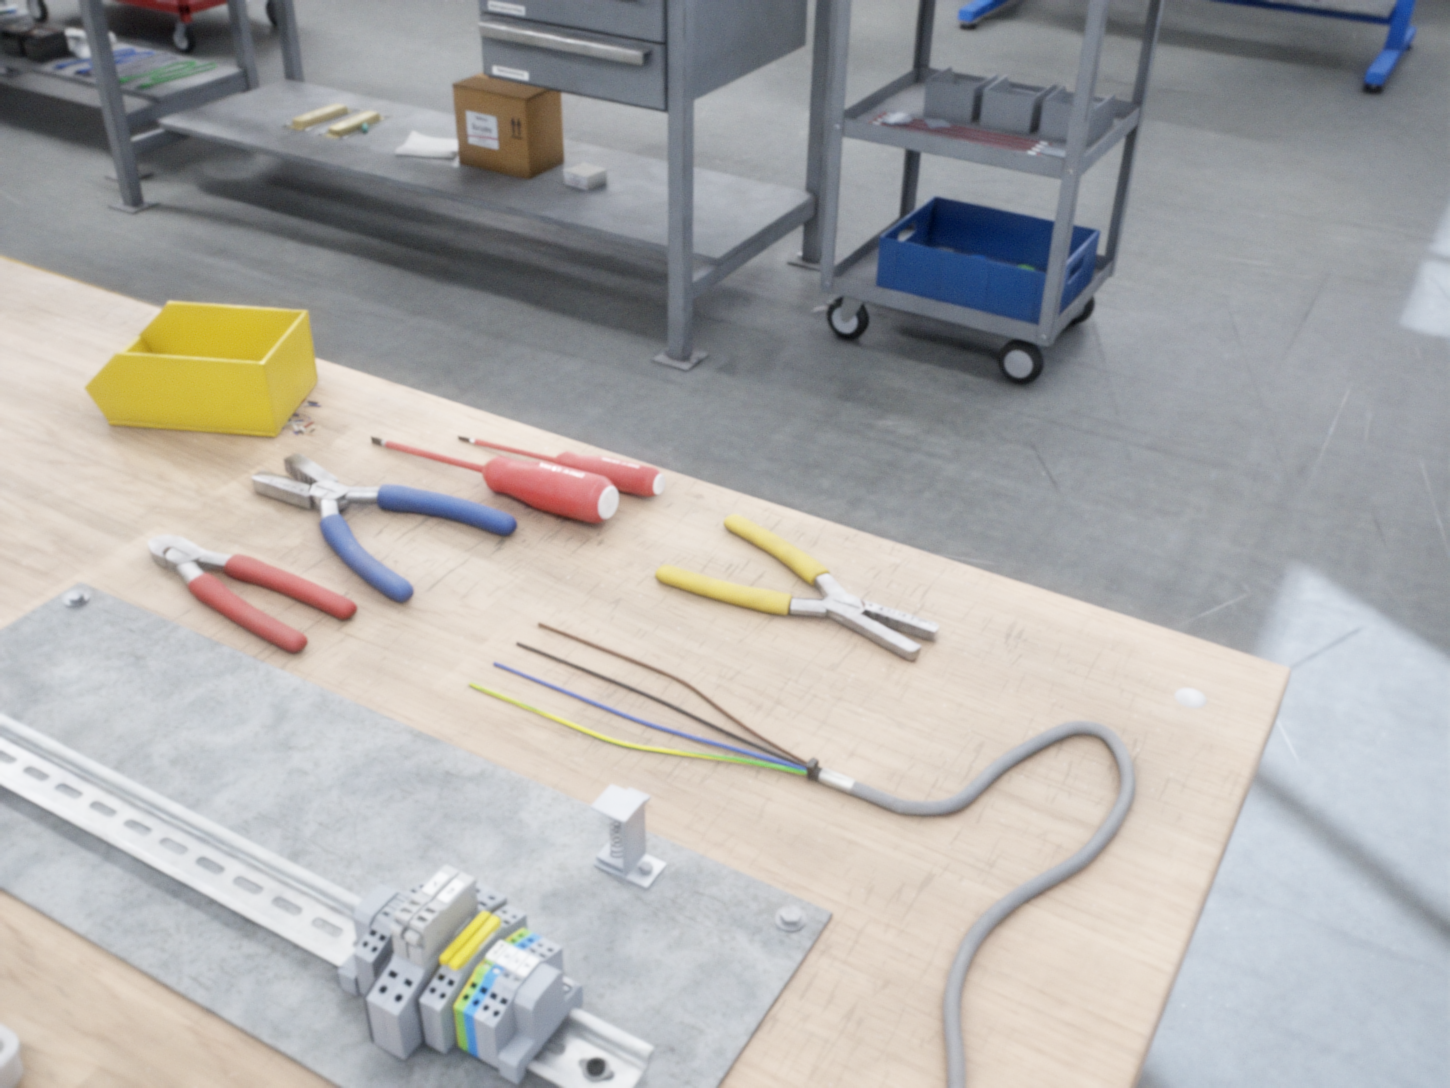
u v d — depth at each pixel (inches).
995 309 120.78
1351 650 91.87
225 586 34.53
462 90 138.01
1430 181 165.59
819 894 27.31
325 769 29.72
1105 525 103.55
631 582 35.65
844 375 122.31
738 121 178.98
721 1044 24.33
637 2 108.33
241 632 33.68
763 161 166.87
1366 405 119.62
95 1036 24.36
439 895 23.52
